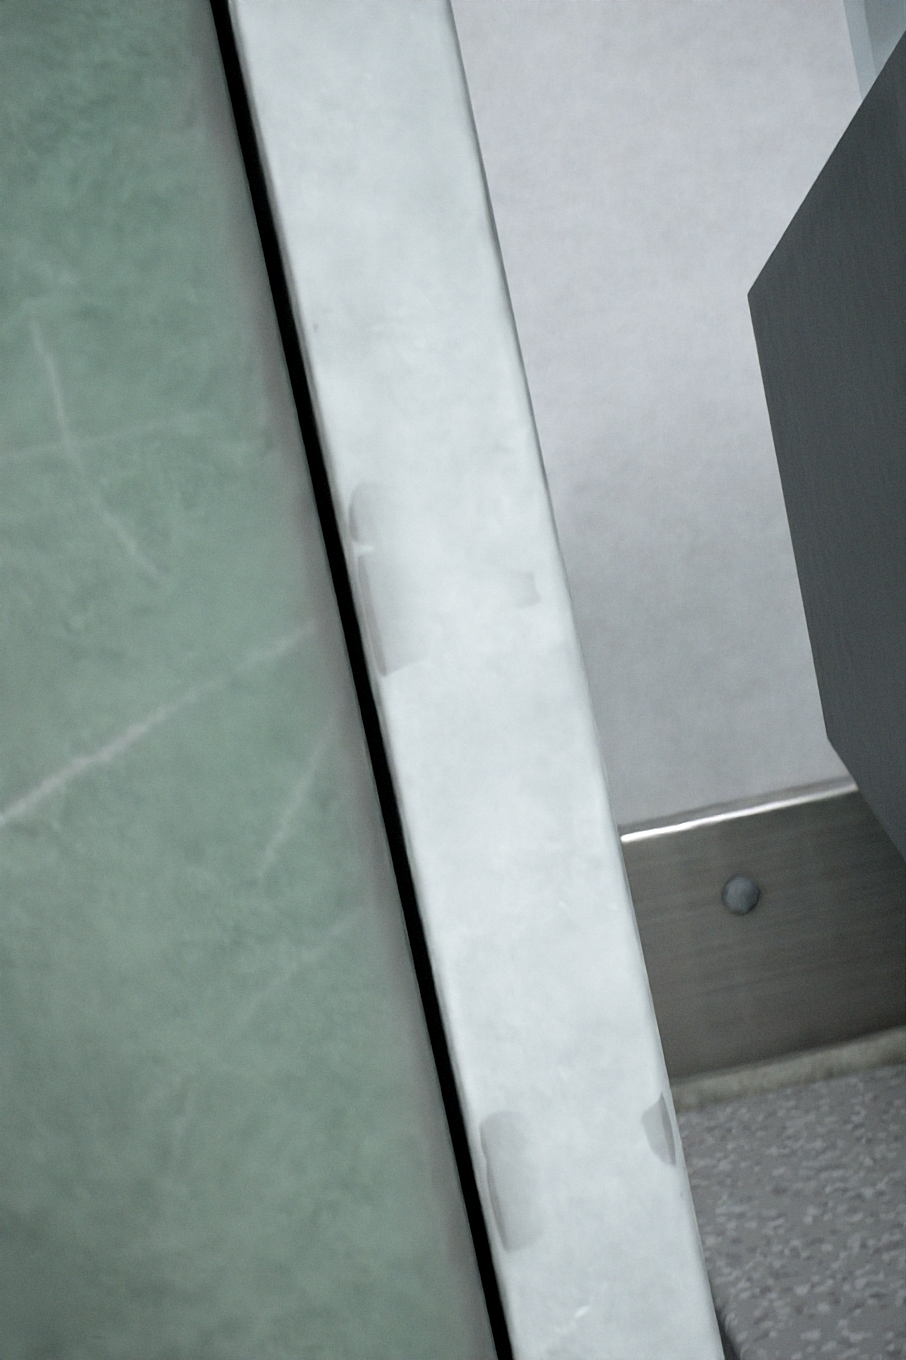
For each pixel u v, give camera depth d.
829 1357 0.609
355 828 0.312
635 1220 0.319
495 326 0.307
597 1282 0.320
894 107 0.054
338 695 0.311
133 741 0.309
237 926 0.312
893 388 0.059
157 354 0.305
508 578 0.310
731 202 0.783
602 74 0.777
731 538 0.794
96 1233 0.315
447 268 0.306
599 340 0.785
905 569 0.061
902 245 0.056
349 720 0.311
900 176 0.055
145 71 0.301
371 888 0.313
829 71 0.781
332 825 0.312
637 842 0.785
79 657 0.308
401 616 0.310
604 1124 0.318
